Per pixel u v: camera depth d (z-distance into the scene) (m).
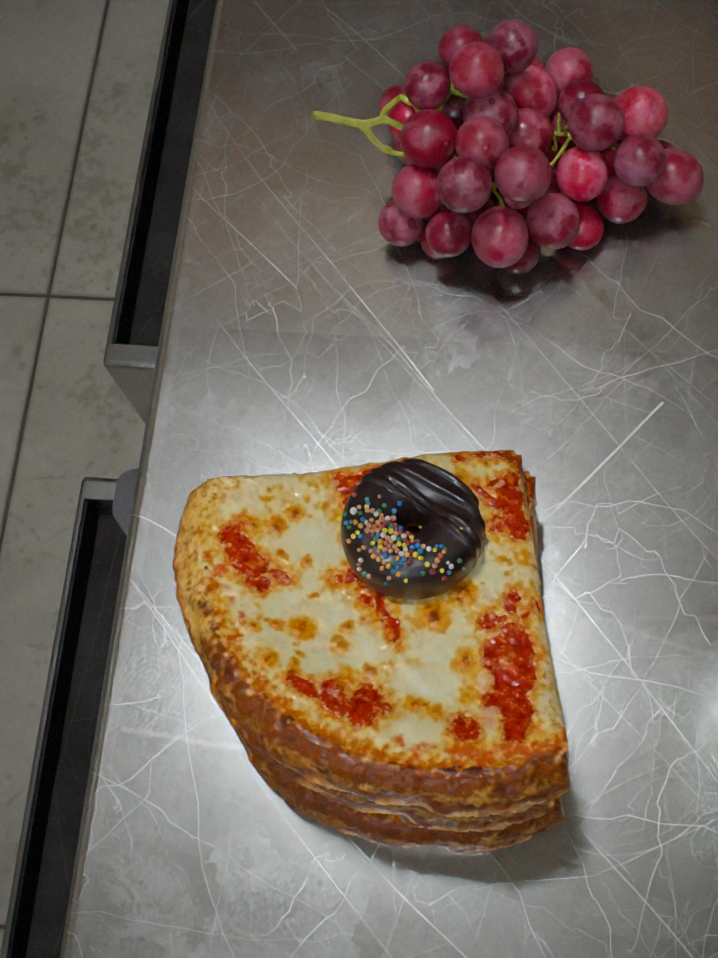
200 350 0.671
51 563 1.389
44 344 1.471
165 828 0.597
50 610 1.373
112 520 0.735
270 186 0.697
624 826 0.578
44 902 0.672
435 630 0.516
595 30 0.708
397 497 0.523
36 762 0.671
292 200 0.693
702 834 0.573
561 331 0.655
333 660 0.511
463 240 0.638
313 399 0.656
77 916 0.589
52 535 1.399
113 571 0.725
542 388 0.646
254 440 0.653
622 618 0.607
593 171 0.623
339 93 0.711
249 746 0.583
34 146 1.556
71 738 0.698
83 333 1.471
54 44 1.600
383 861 0.583
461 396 0.649
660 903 0.566
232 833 0.594
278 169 0.700
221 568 0.528
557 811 0.558
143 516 0.646
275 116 0.711
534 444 0.637
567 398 0.643
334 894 0.581
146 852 0.595
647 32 0.704
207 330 0.674
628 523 0.620
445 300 0.666
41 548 1.395
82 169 1.539
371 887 0.580
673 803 0.578
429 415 0.648
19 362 1.468
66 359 1.463
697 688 0.593
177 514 0.645
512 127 0.628
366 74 0.713
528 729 0.488
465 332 0.660
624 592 0.610
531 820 0.558
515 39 0.611
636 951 0.561
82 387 1.450
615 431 0.635
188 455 0.654
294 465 0.646
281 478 0.553
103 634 0.714
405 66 0.713
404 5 0.725
